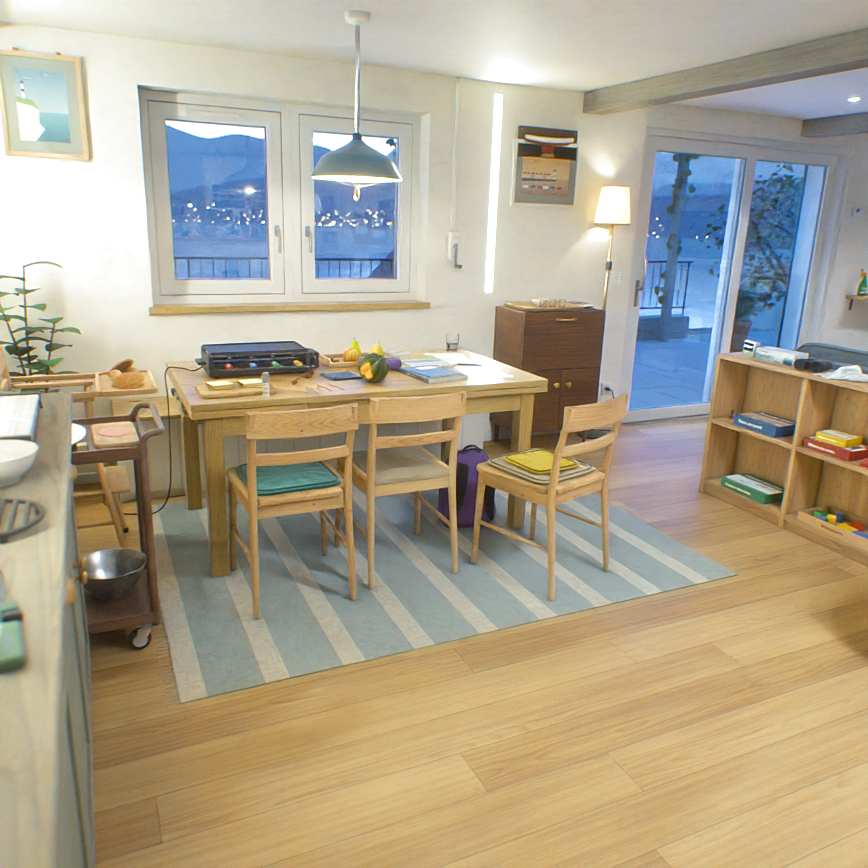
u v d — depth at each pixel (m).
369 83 4.095
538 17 2.997
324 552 3.233
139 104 3.766
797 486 3.660
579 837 1.797
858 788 1.986
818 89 4.312
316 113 4.142
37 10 3.137
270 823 1.809
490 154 4.510
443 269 4.578
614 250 5.082
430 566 3.171
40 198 3.581
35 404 1.829
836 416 3.611
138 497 2.730
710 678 2.451
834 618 2.859
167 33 3.468
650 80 4.123
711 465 4.146
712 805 1.911
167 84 3.682
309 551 3.276
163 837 1.759
